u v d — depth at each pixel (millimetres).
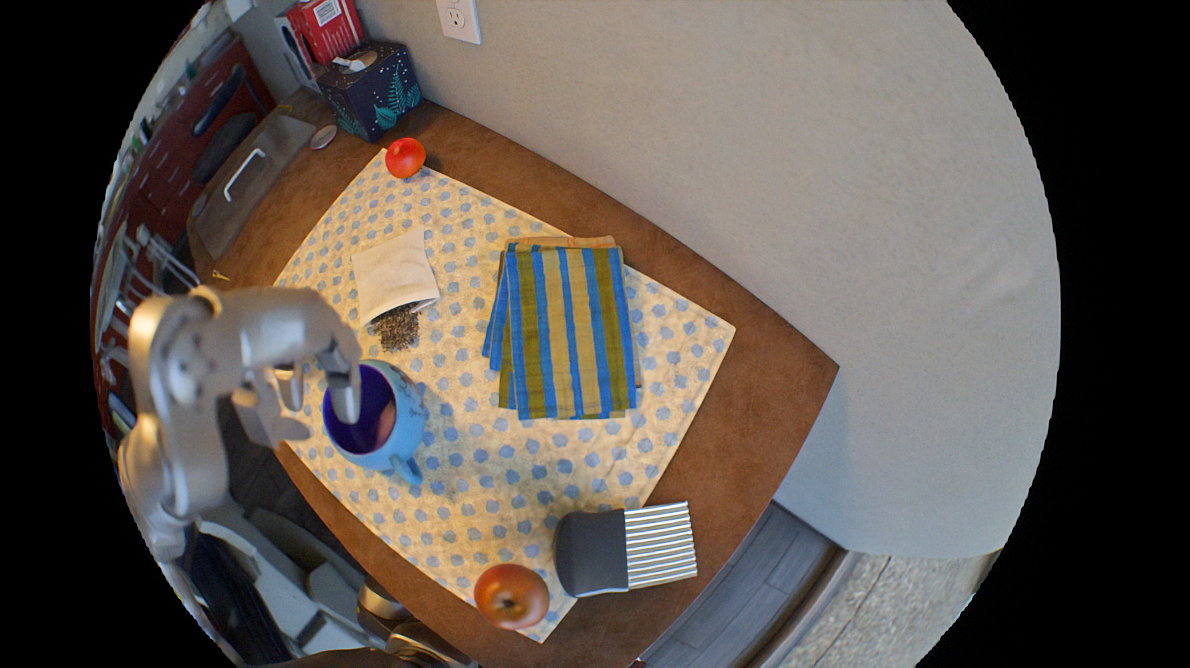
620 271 408
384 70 447
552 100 397
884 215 226
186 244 1542
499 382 394
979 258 161
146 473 64
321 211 485
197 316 109
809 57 179
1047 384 94
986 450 233
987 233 142
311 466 358
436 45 420
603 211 471
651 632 304
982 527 269
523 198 479
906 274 243
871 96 165
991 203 125
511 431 380
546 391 387
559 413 381
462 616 310
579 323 400
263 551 768
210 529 522
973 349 209
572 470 367
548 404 384
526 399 385
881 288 277
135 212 919
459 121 535
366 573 1017
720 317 424
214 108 716
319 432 373
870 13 114
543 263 420
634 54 278
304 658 184
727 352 410
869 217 240
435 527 343
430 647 364
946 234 182
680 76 270
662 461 368
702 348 408
